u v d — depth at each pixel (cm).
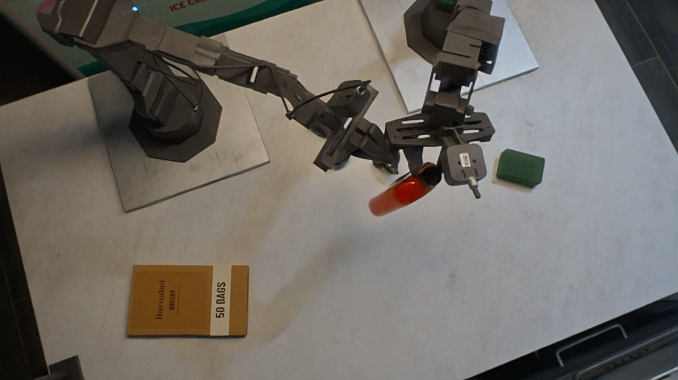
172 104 104.1
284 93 71.3
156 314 102.9
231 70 68.6
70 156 112.3
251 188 111.0
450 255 108.1
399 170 112.3
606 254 108.5
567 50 119.4
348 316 105.1
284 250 108.0
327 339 104.0
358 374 102.5
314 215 109.8
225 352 103.2
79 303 105.1
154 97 96.7
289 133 114.0
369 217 109.8
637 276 107.5
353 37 119.6
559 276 107.3
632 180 112.3
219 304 103.4
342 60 118.2
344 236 108.8
